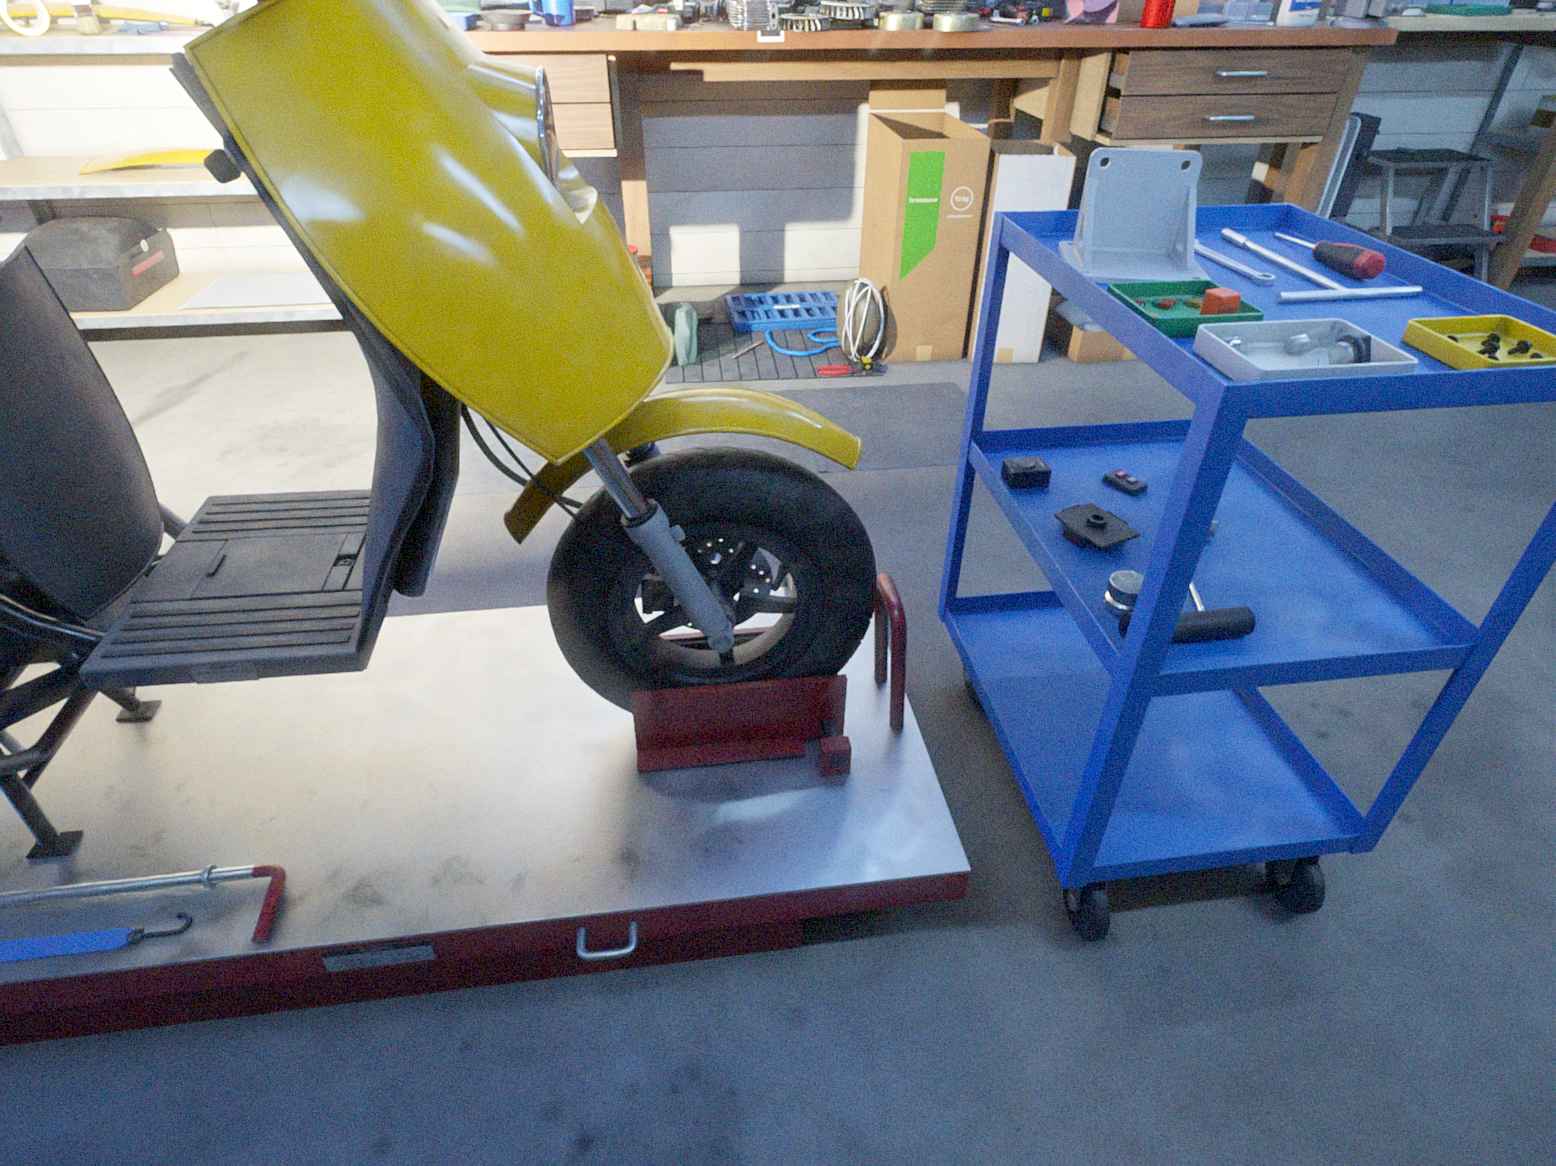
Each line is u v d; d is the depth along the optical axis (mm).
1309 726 1521
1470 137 3470
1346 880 1273
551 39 2135
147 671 904
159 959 982
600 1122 1007
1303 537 1173
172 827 1127
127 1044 1074
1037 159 2460
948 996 1130
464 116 723
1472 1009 1121
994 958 1172
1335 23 2412
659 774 1203
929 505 2103
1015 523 1183
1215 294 892
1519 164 3561
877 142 2710
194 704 1306
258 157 656
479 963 1105
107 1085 1036
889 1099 1029
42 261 2685
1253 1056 1072
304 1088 1035
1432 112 3394
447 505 1023
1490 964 1170
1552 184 3112
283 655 920
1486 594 1832
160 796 1167
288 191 666
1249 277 1044
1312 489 2176
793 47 2214
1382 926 1214
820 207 3290
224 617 968
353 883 1062
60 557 908
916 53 2510
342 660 929
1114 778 994
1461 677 974
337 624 960
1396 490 2175
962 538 1469
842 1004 1120
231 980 1013
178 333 2965
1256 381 725
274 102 651
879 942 1190
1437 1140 998
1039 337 2756
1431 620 1031
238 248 3103
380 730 1266
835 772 1200
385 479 872
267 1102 1022
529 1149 985
